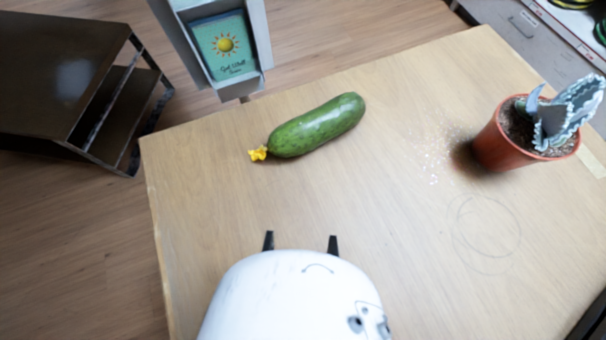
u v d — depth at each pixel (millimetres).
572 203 301
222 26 602
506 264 276
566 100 253
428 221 296
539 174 316
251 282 93
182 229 299
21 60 1040
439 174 319
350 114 308
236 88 825
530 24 1324
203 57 674
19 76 1005
